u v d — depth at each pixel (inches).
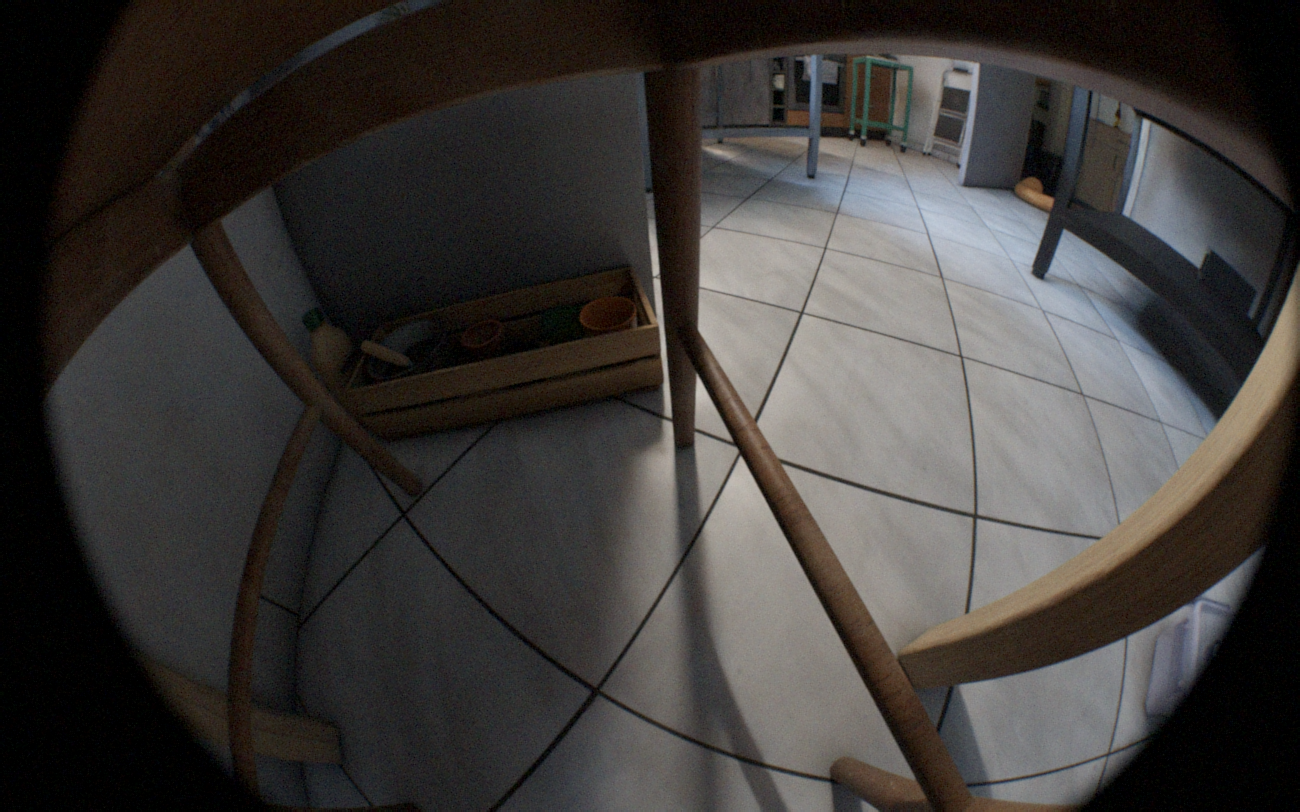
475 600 9.98
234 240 8.61
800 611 9.62
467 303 19.55
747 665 8.24
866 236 34.96
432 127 13.88
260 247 10.71
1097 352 16.80
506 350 18.28
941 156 88.57
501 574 11.05
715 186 51.18
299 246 13.82
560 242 19.70
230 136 2.95
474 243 18.11
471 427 17.32
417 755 3.82
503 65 4.96
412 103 4.74
